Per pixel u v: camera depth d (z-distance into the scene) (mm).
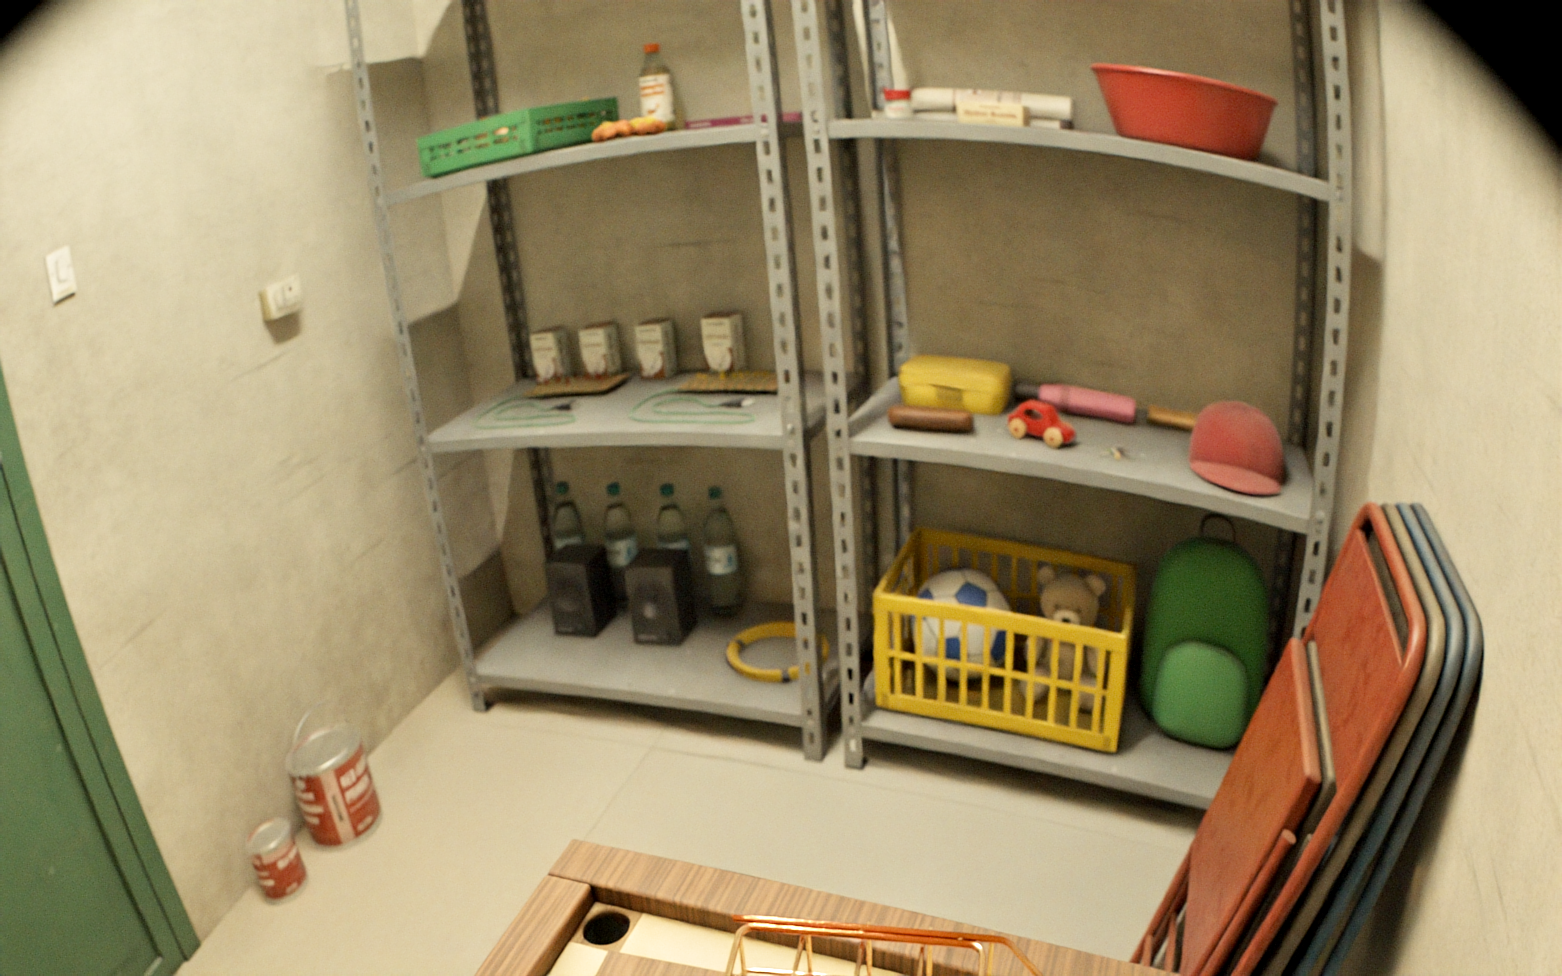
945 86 1514
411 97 1809
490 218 2047
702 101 1705
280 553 1954
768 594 2475
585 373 2161
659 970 807
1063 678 2023
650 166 1848
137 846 1766
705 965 873
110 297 1327
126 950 1802
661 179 1863
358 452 2087
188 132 1312
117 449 1474
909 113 1288
